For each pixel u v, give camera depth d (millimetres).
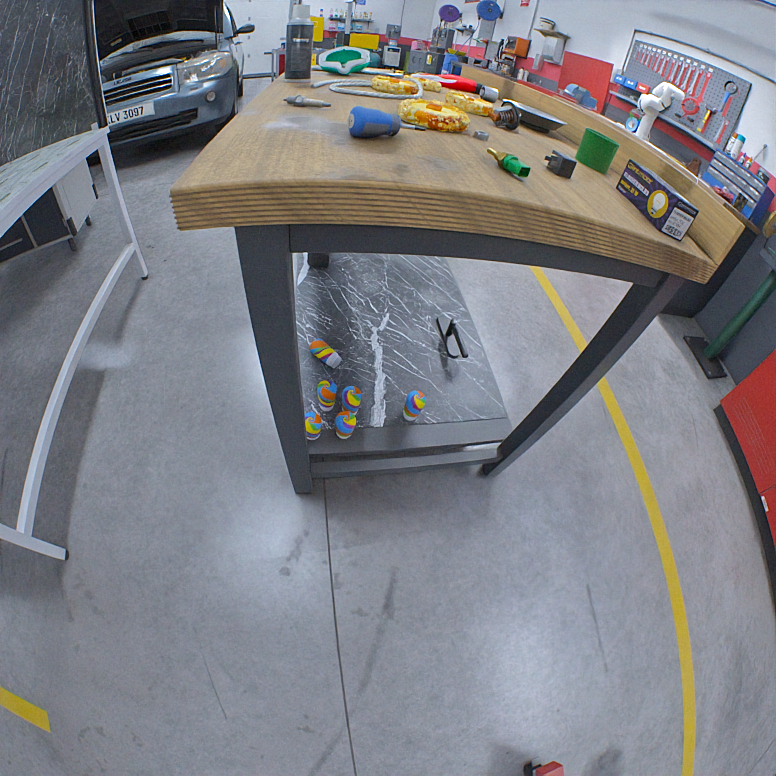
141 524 793
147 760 367
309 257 1212
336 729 545
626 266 369
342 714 574
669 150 1705
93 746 330
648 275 383
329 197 251
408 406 855
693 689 498
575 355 1393
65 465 835
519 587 812
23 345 1074
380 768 476
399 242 328
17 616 492
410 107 373
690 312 1792
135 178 2110
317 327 1072
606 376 1343
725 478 1062
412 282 1259
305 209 256
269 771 437
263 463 967
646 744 409
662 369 1439
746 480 1035
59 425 909
